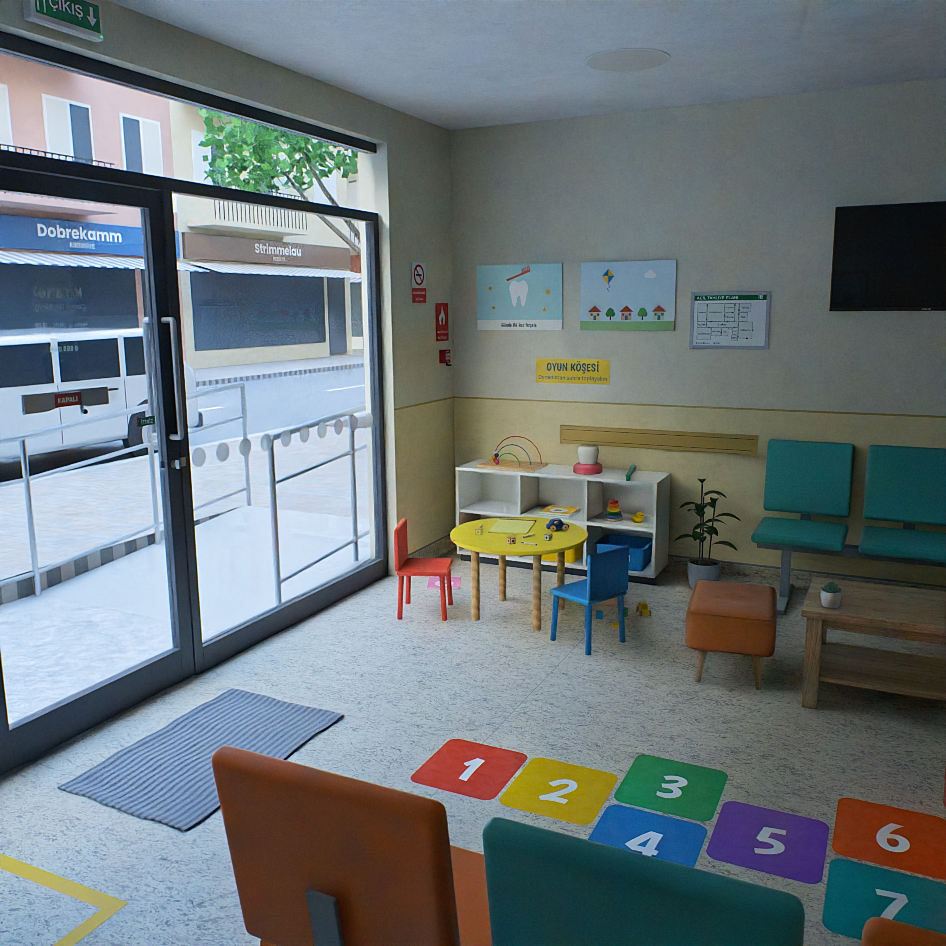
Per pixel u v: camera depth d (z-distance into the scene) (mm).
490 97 4853
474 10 3424
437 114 5269
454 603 5008
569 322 5602
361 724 3565
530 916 1349
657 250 5289
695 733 3465
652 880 1230
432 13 3455
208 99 3873
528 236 5627
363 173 5166
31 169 3121
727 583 4203
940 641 3426
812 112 4807
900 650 4273
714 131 5041
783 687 3873
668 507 5447
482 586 5308
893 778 3124
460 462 6108
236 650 4291
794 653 4248
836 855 2691
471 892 1866
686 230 5197
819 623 3594
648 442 5484
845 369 4944
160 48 3521
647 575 5254
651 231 5286
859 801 2980
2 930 2399
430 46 3892
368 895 1499
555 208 5520
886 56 4116
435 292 5712
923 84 4562
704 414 5326
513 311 5742
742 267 5095
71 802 3019
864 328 4869
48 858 2712
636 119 5218
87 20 3152
